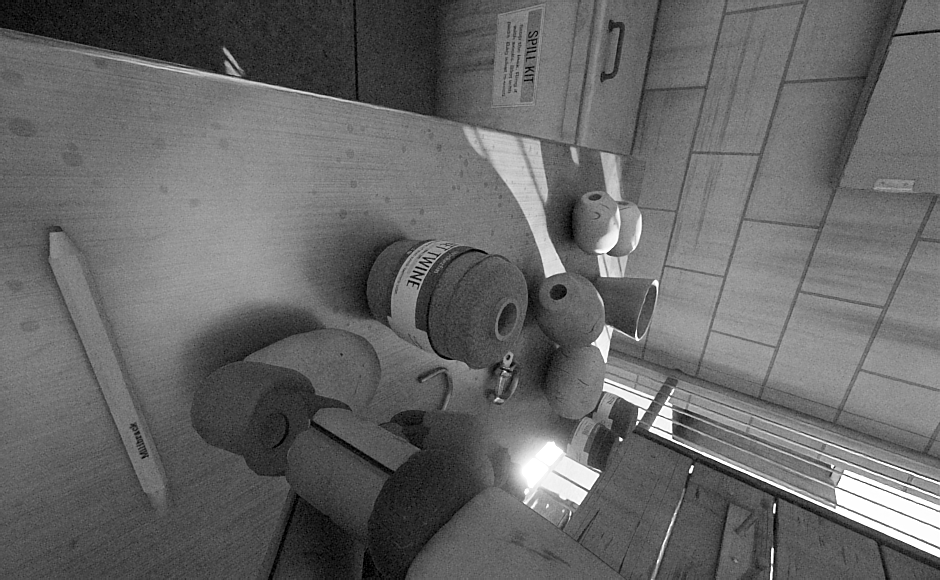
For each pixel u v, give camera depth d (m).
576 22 1.033
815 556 0.664
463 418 0.098
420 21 1.292
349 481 0.056
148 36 0.792
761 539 0.690
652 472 0.828
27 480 0.172
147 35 0.790
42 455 0.173
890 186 0.853
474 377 0.452
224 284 0.215
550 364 0.607
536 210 0.466
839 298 1.180
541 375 0.612
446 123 0.315
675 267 1.449
